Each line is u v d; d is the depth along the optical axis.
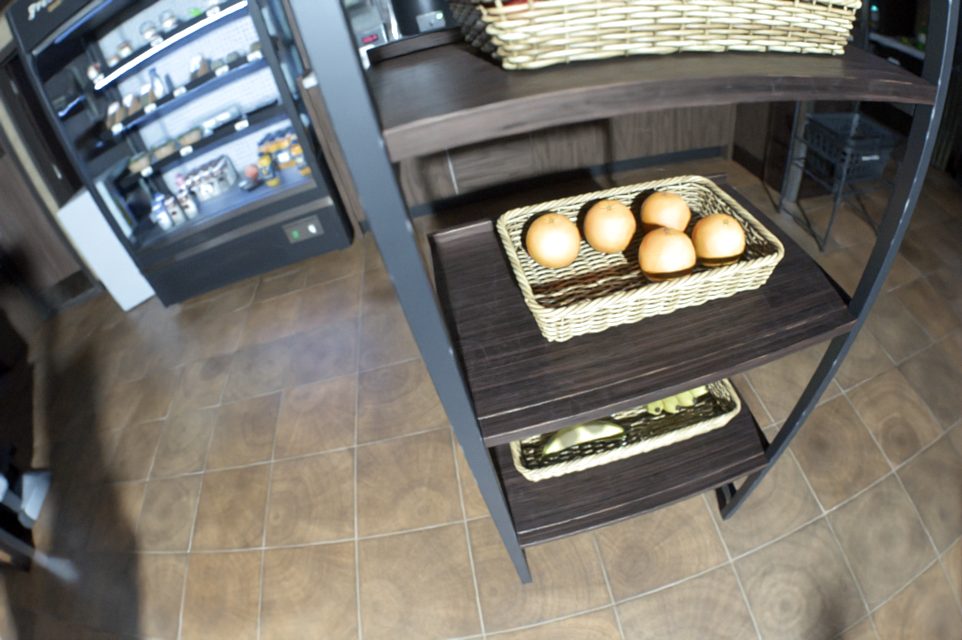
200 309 2.165
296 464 1.337
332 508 1.201
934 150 1.783
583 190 2.192
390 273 0.288
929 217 1.517
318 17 0.173
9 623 0.876
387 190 0.247
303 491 1.259
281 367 1.686
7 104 1.597
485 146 2.021
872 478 0.855
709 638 0.743
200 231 1.938
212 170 2.079
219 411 1.576
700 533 0.934
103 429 1.637
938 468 0.771
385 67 0.396
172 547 1.156
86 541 1.190
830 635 0.630
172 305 2.204
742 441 0.752
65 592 1.019
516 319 0.556
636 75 0.228
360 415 1.437
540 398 0.464
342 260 2.162
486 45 0.295
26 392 2.074
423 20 1.711
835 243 1.543
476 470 0.488
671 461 0.767
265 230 2.015
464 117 0.223
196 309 2.176
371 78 0.363
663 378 0.446
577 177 2.265
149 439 1.536
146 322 2.232
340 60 0.190
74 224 1.912
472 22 0.302
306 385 1.586
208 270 2.099
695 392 0.802
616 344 0.494
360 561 1.069
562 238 0.551
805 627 0.672
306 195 1.933
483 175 2.128
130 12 1.521
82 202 1.870
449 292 0.621
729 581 0.825
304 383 1.596
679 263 0.485
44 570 1.087
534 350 0.514
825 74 0.215
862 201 1.719
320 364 1.652
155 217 2.150
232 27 1.777
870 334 1.178
